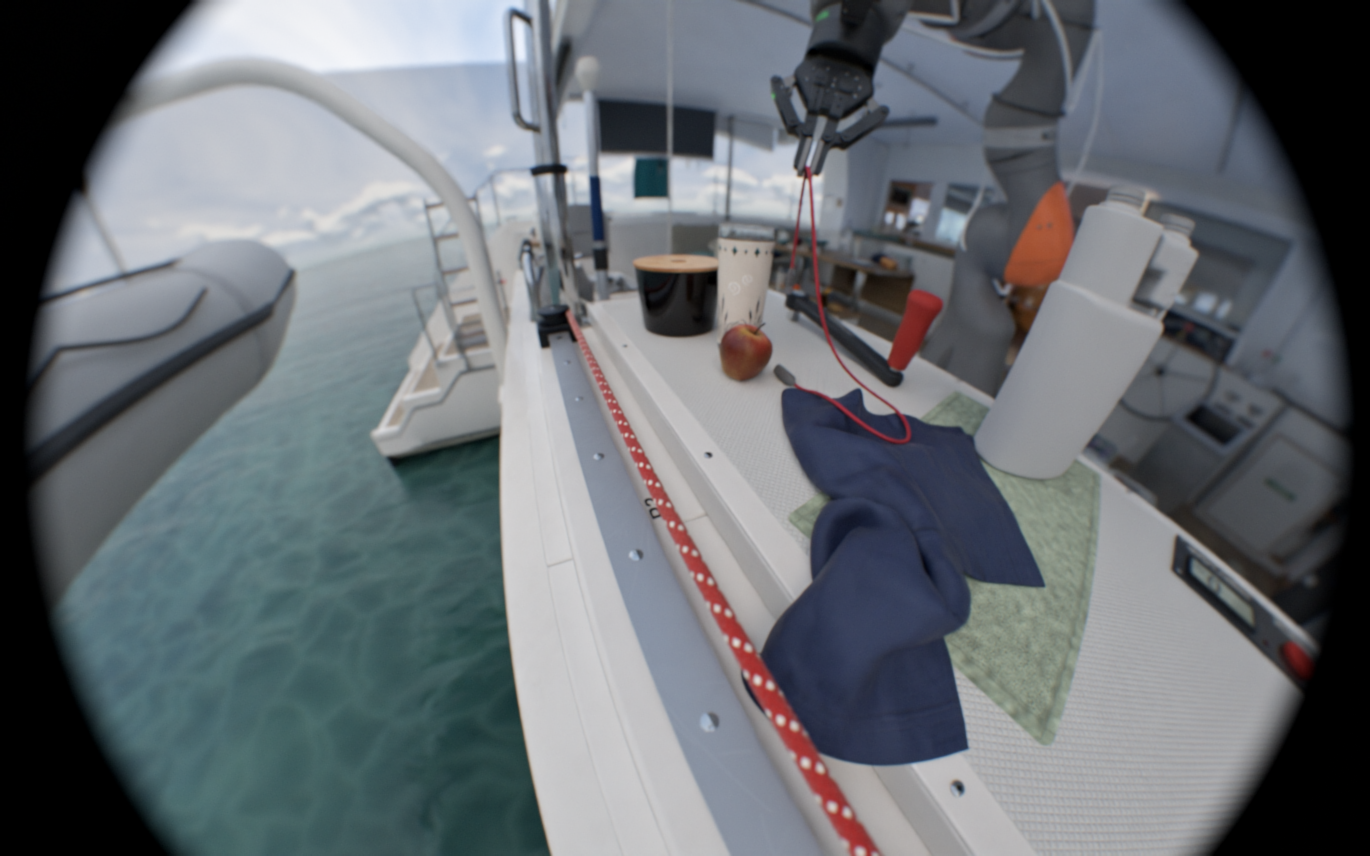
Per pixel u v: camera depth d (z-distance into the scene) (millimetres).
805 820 104
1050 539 197
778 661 151
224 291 469
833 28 192
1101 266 145
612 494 234
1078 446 221
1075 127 1230
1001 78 1093
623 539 204
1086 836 63
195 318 383
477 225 1001
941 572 137
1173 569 158
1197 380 1106
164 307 317
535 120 420
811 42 212
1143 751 80
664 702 132
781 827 91
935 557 143
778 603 202
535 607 384
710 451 287
